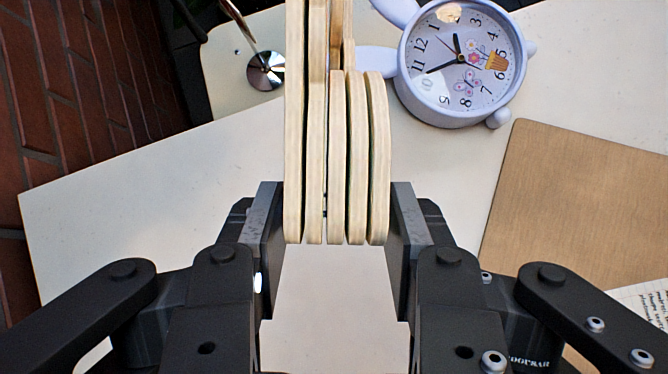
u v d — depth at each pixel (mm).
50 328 72
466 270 86
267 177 420
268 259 100
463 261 88
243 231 102
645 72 390
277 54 731
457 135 403
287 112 100
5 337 70
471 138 402
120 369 89
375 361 388
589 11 403
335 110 105
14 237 476
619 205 375
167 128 1036
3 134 503
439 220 114
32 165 539
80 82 716
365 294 396
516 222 384
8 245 461
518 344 84
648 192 374
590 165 383
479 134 401
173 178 430
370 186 106
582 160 384
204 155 430
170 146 435
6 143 504
